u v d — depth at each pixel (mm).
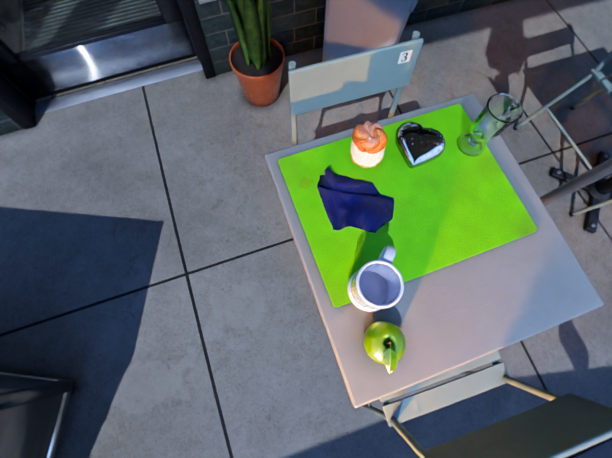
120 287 1413
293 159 780
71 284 1416
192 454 1215
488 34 1901
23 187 1565
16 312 1375
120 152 1629
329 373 1309
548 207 1547
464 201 748
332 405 1272
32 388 1001
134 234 1491
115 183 1574
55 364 1311
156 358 1322
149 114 1707
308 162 778
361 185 746
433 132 756
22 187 1565
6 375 1135
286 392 1286
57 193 1555
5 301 1390
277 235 1494
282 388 1290
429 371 636
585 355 1333
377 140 696
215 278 1430
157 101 1730
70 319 1369
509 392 1288
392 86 929
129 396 1276
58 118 1694
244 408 1267
